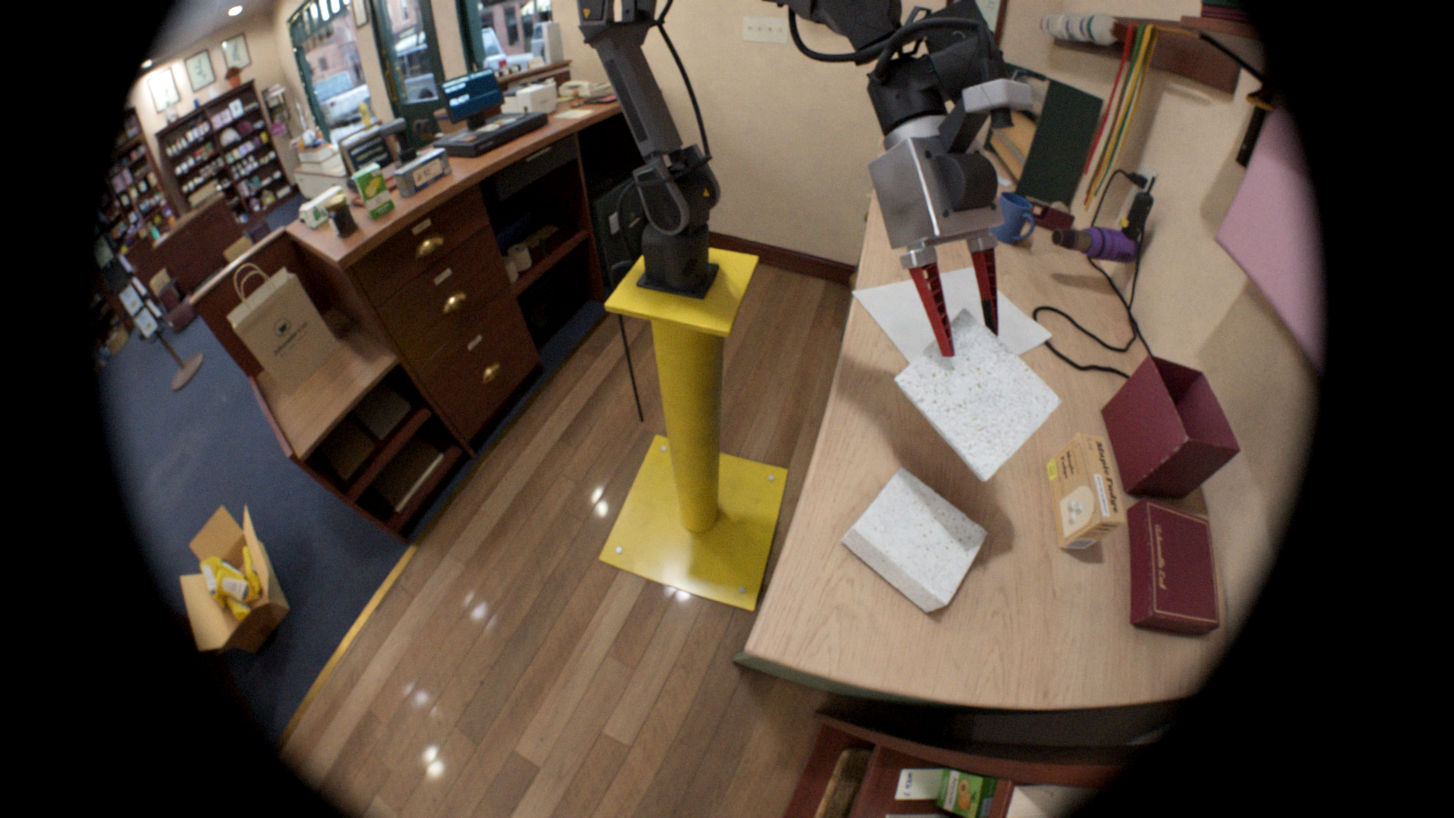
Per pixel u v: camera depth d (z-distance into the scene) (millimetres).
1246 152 235
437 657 761
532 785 532
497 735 625
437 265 997
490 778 520
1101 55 679
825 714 700
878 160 283
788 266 2175
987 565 289
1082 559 267
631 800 537
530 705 712
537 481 1261
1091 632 207
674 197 442
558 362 1683
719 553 1088
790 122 1689
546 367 1660
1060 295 609
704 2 1466
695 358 600
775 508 1198
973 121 226
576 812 491
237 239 2390
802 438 1409
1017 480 353
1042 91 873
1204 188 355
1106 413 391
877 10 229
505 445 1360
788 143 1758
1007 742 376
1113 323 546
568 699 743
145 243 1829
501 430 1409
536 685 760
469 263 1109
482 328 1227
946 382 276
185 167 2142
